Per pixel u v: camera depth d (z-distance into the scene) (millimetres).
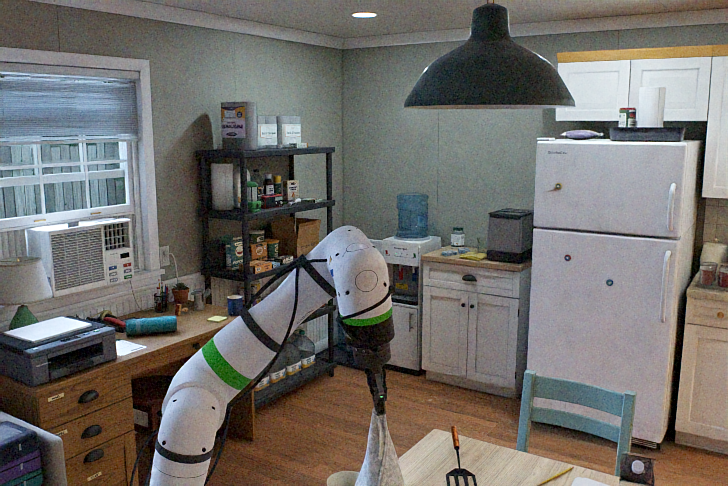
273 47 4463
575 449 3638
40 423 2604
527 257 4273
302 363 4447
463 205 4769
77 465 2762
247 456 3578
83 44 3274
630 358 3517
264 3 3585
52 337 2737
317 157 4995
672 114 3655
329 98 5052
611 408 2150
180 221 3922
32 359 2573
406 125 4924
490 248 4263
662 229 3336
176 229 3901
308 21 4223
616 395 2139
